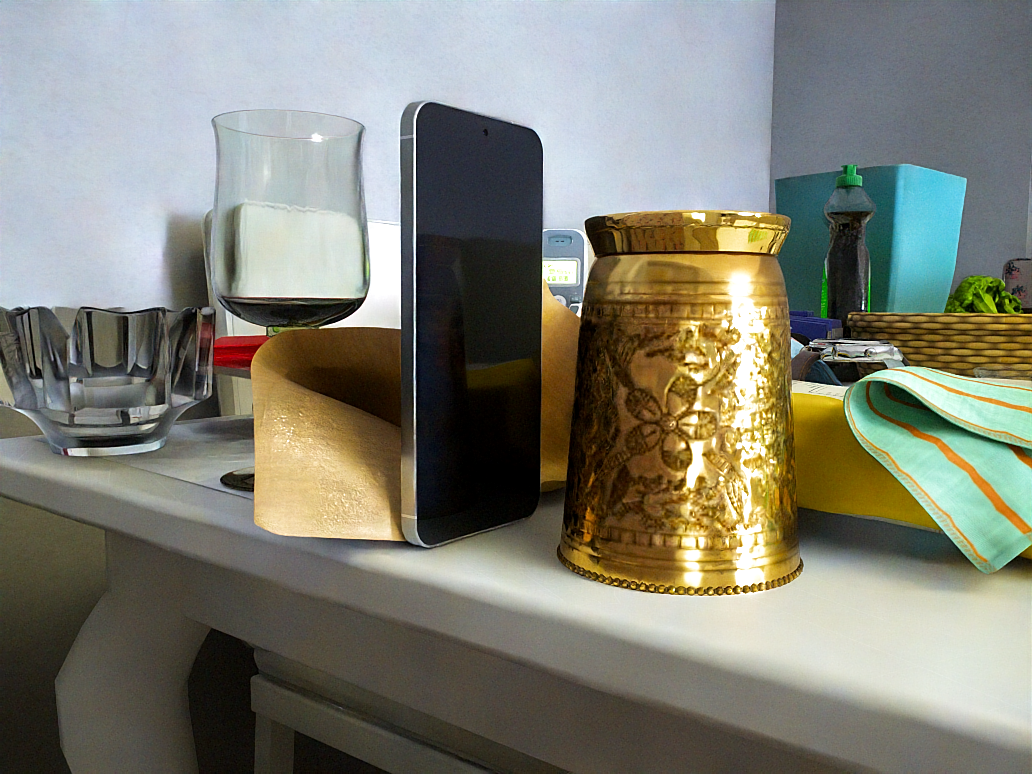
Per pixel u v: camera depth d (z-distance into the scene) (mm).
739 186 2361
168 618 573
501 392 359
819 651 237
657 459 284
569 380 406
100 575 1077
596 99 1825
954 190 1277
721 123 2259
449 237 329
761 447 287
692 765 348
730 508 283
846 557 327
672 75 2055
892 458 301
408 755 933
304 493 323
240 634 536
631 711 364
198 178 1145
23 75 975
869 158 2335
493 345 353
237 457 528
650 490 285
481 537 352
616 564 291
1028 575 306
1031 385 625
